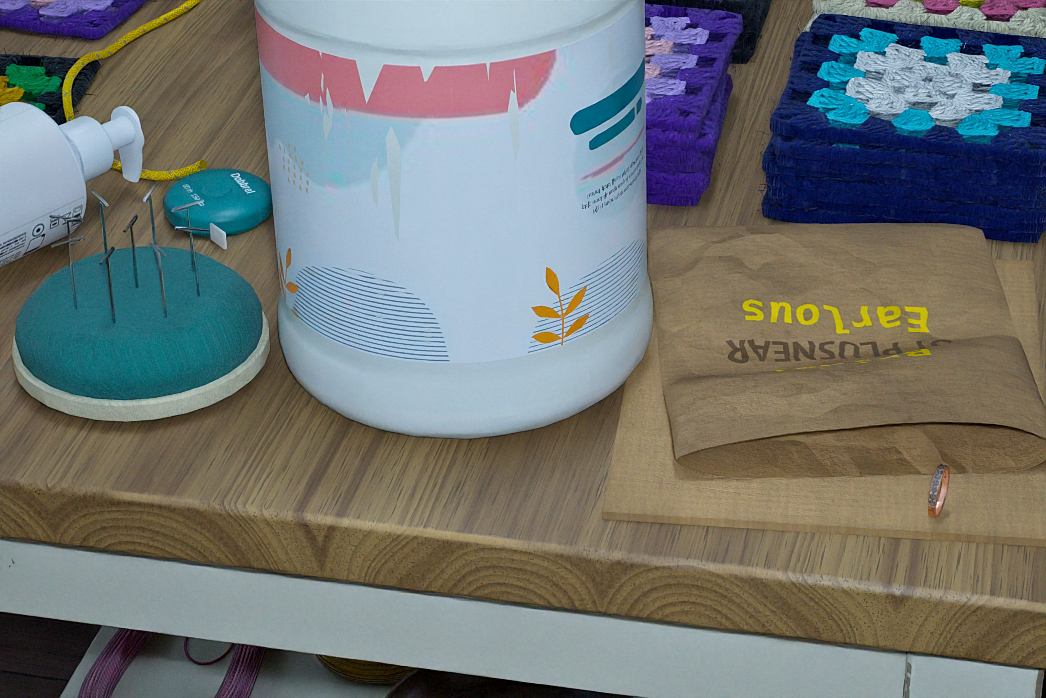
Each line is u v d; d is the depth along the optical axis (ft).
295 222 3.303
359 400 3.350
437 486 3.294
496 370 3.298
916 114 3.852
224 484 3.305
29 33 4.503
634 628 3.381
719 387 3.383
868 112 3.901
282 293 3.446
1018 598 3.075
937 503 3.209
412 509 3.251
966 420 3.254
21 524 3.353
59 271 3.561
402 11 3.036
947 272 3.642
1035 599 3.072
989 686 3.235
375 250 3.224
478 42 3.052
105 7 4.543
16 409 3.464
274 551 3.280
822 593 3.122
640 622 3.374
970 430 3.360
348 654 3.514
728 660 3.373
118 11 4.521
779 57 4.372
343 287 3.281
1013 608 3.072
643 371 3.499
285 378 3.521
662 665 3.402
